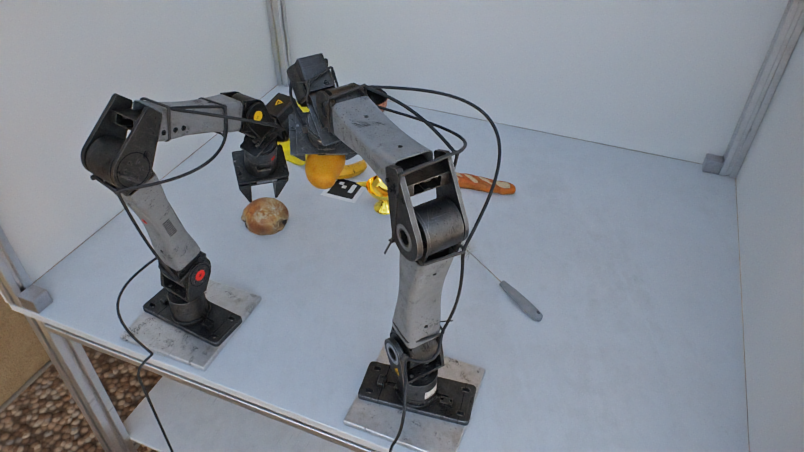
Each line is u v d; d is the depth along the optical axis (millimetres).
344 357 1082
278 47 1829
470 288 1217
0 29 1031
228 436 1558
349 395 1020
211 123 964
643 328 1138
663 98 1508
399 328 898
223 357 1081
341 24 1733
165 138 899
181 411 1614
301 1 1738
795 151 1107
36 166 1163
